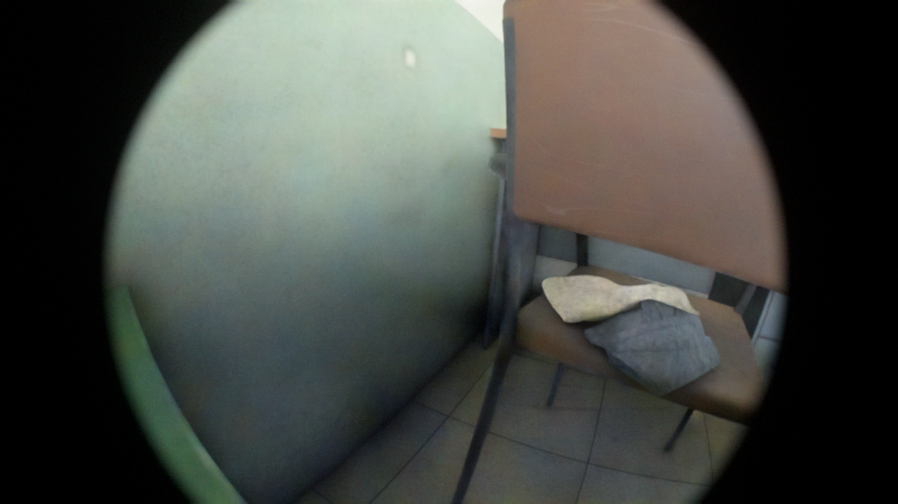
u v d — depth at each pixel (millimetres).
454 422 803
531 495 572
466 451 706
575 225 293
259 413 423
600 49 208
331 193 489
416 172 681
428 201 750
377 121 536
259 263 396
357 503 535
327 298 531
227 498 72
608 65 211
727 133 164
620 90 214
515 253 353
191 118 252
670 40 163
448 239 878
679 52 163
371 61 475
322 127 435
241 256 367
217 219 323
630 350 285
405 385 835
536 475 627
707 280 1125
